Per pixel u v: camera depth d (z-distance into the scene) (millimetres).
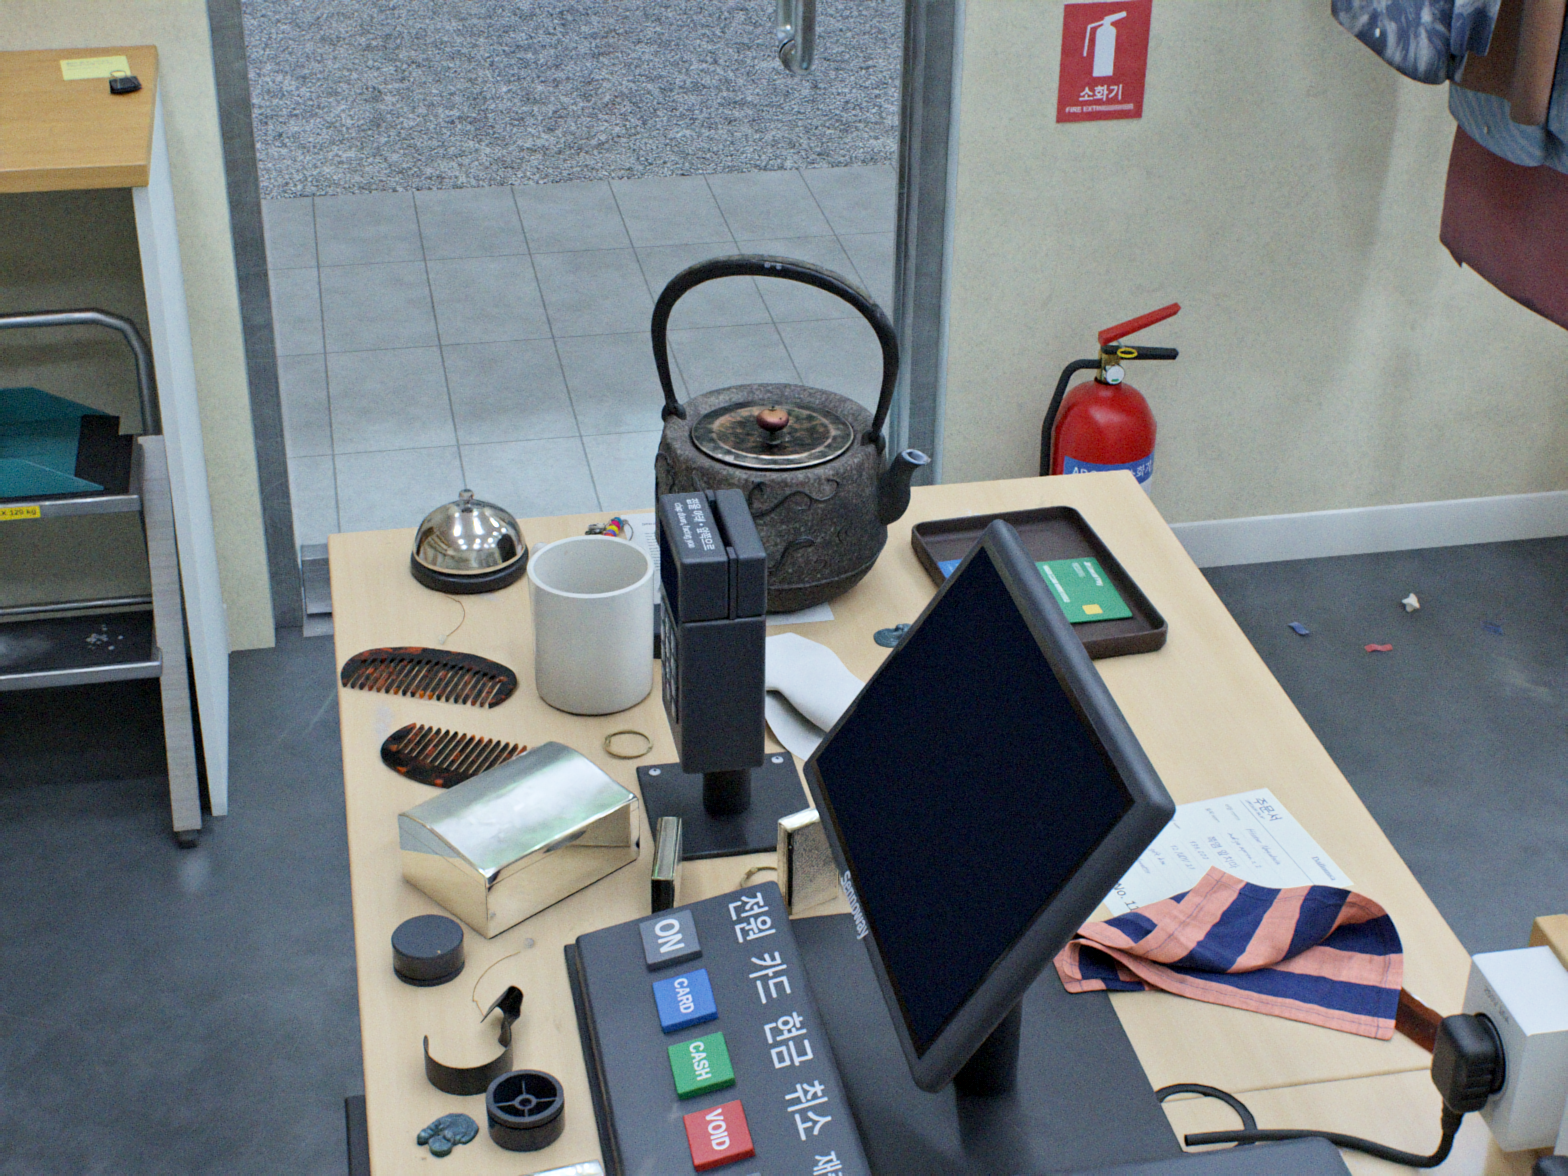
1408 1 2812
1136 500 1851
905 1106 1252
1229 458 3528
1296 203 3343
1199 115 3250
